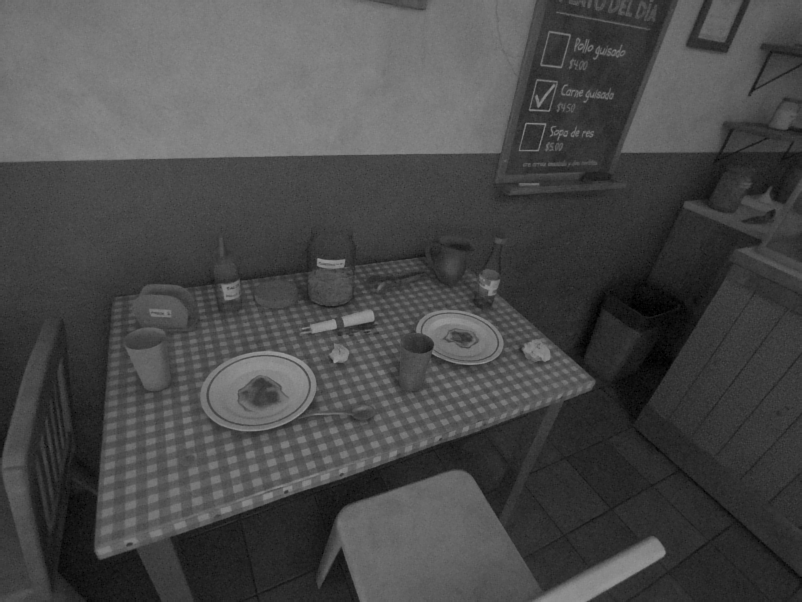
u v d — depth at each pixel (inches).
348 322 43.70
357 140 47.19
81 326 44.62
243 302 45.81
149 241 43.10
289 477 29.58
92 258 41.54
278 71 40.00
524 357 43.71
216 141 40.89
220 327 41.95
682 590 54.81
